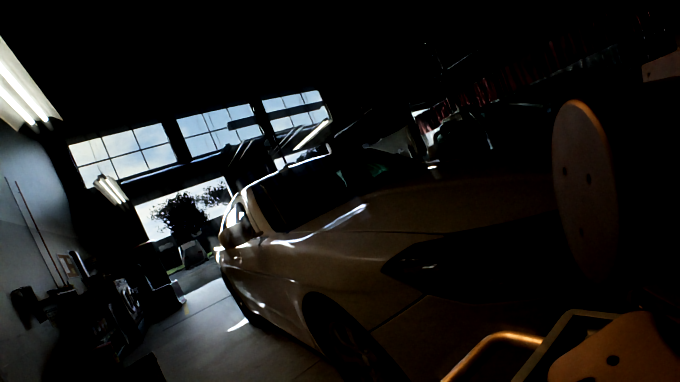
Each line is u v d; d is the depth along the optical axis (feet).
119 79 23.578
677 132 0.207
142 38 20.271
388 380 3.827
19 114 6.868
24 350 9.034
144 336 17.538
